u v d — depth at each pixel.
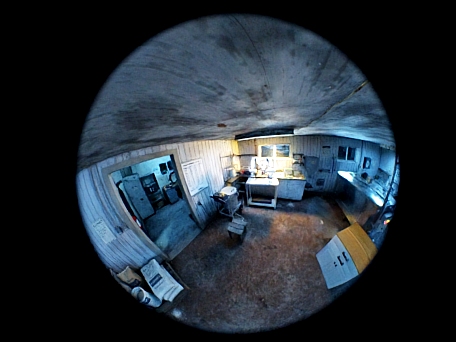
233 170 2.769
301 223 1.700
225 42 0.063
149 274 0.405
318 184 2.433
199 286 0.680
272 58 0.109
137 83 0.074
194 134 1.042
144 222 1.931
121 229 0.463
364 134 0.515
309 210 2.007
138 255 0.541
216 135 1.482
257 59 0.120
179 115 0.403
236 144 3.282
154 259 0.718
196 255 1.274
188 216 2.447
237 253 1.336
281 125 1.041
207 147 2.057
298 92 0.260
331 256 0.533
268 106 0.459
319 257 0.763
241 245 1.502
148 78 0.085
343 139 1.555
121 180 1.448
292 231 1.574
